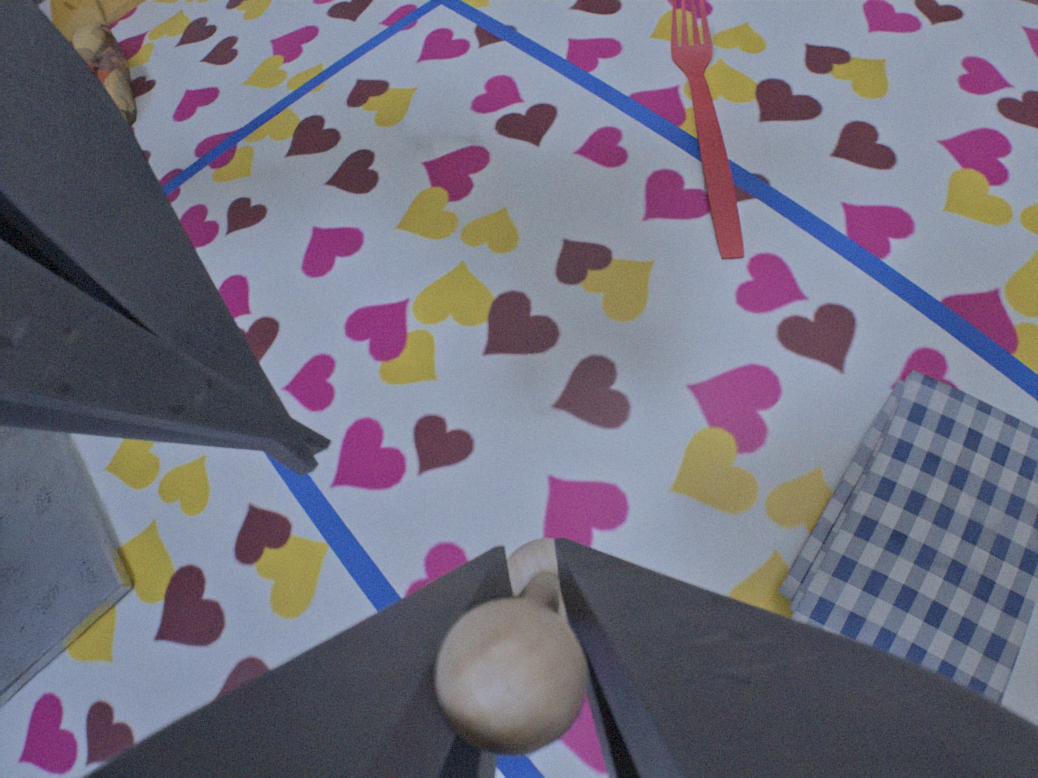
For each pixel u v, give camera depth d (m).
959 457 0.249
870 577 0.237
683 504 0.279
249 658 0.281
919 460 0.252
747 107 0.369
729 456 0.284
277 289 0.370
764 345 0.303
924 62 0.364
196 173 0.429
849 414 0.282
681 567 0.267
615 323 0.322
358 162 0.403
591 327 0.323
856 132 0.349
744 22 0.402
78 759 0.272
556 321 0.328
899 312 0.298
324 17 0.485
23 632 0.293
